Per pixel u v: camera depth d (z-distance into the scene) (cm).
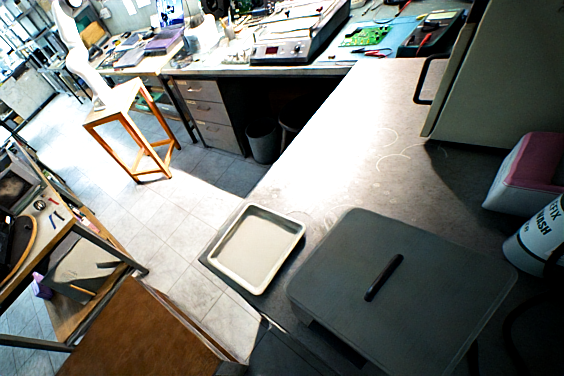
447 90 44.4
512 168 38.3
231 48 131.0
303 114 122.5
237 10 146.2
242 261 59.4
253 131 172.0
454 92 44.0
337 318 30.4
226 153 201.2
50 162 379.9
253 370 113.6
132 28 265.7
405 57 73.2
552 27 32.1
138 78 181.2
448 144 51.9
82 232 125.7
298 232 56.5
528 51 35.0
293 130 121.4
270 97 161.9
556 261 30.1
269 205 64.4
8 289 110.5
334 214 55.3
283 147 138.7
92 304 160.1
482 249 40.8
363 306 29.8
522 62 36.1
